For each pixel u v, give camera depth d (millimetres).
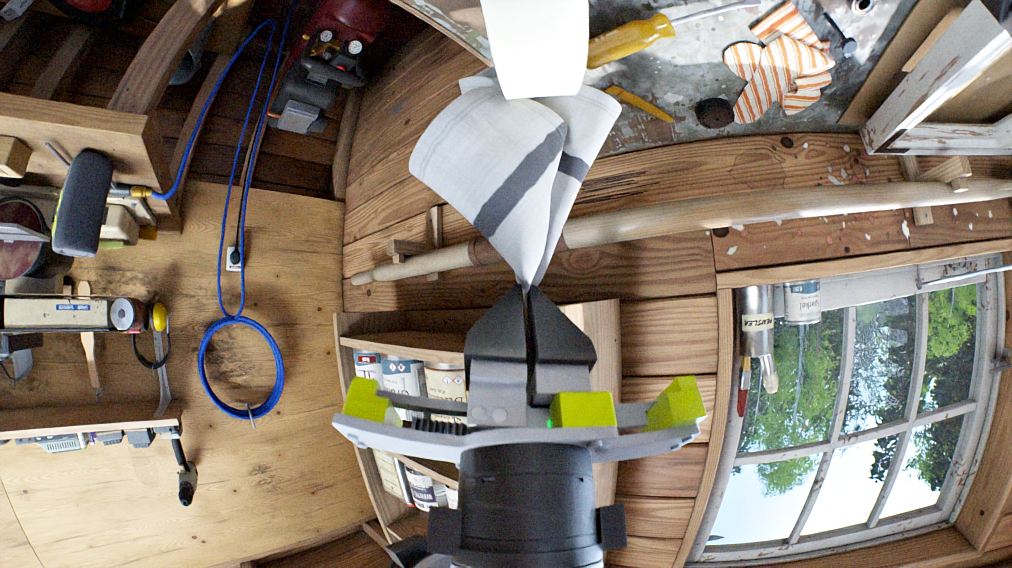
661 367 420
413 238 744
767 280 323
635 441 104
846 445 234
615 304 437
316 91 557
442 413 122
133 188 142
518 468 84
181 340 408
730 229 364
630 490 422
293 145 866
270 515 489
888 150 120
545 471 83
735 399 419
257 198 681
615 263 468
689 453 375
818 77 130
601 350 365
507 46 82
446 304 669
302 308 833
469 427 105
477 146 139
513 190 144
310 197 872
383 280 669
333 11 412
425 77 786
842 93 137
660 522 377
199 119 254
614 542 72
